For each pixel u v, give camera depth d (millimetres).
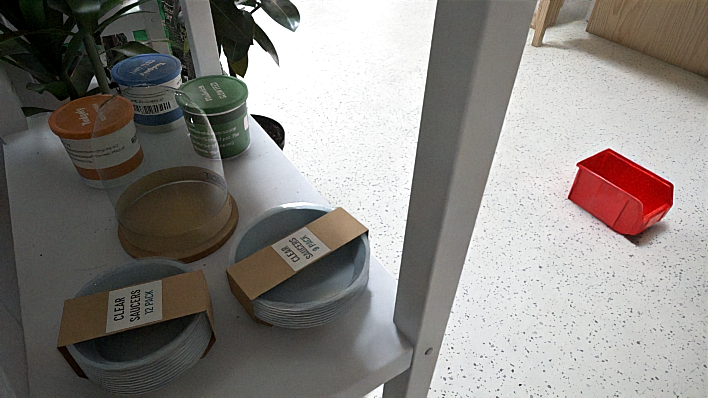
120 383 387
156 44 1234
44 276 524
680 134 1859
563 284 1256
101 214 604
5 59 886
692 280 1277
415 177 356
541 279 1268
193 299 417
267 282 449
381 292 518
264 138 750
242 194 642
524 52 2451
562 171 1650
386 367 456
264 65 2257
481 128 302
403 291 442
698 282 1272
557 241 1381
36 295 504
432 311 431
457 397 1008
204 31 818
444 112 300
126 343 414
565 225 1435
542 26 2428
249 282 449
